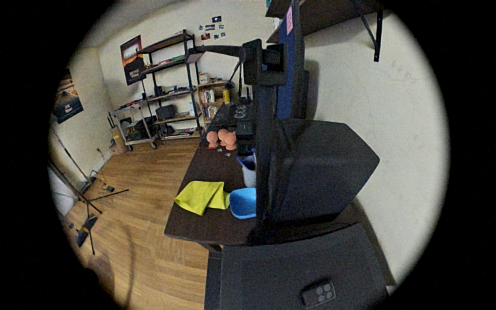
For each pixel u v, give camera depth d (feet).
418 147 0.460
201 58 5.413
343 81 1.367
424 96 0.341
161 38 4.314
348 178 0.654
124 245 2.252
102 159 5.473
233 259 0.623
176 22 3.912
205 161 1.981
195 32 4.469
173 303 1.365
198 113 6.593
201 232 1.088
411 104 0.477
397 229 0.552
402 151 0.629
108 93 5.497
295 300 0.377
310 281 0.457
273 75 0.272
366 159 0.574
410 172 0.535
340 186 0.701
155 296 1.376
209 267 0.930
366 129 1.108
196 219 1.204
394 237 0.555
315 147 0.673
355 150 0.635
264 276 0.526
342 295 0.325
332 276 0.445
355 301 0.264
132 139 6.539
